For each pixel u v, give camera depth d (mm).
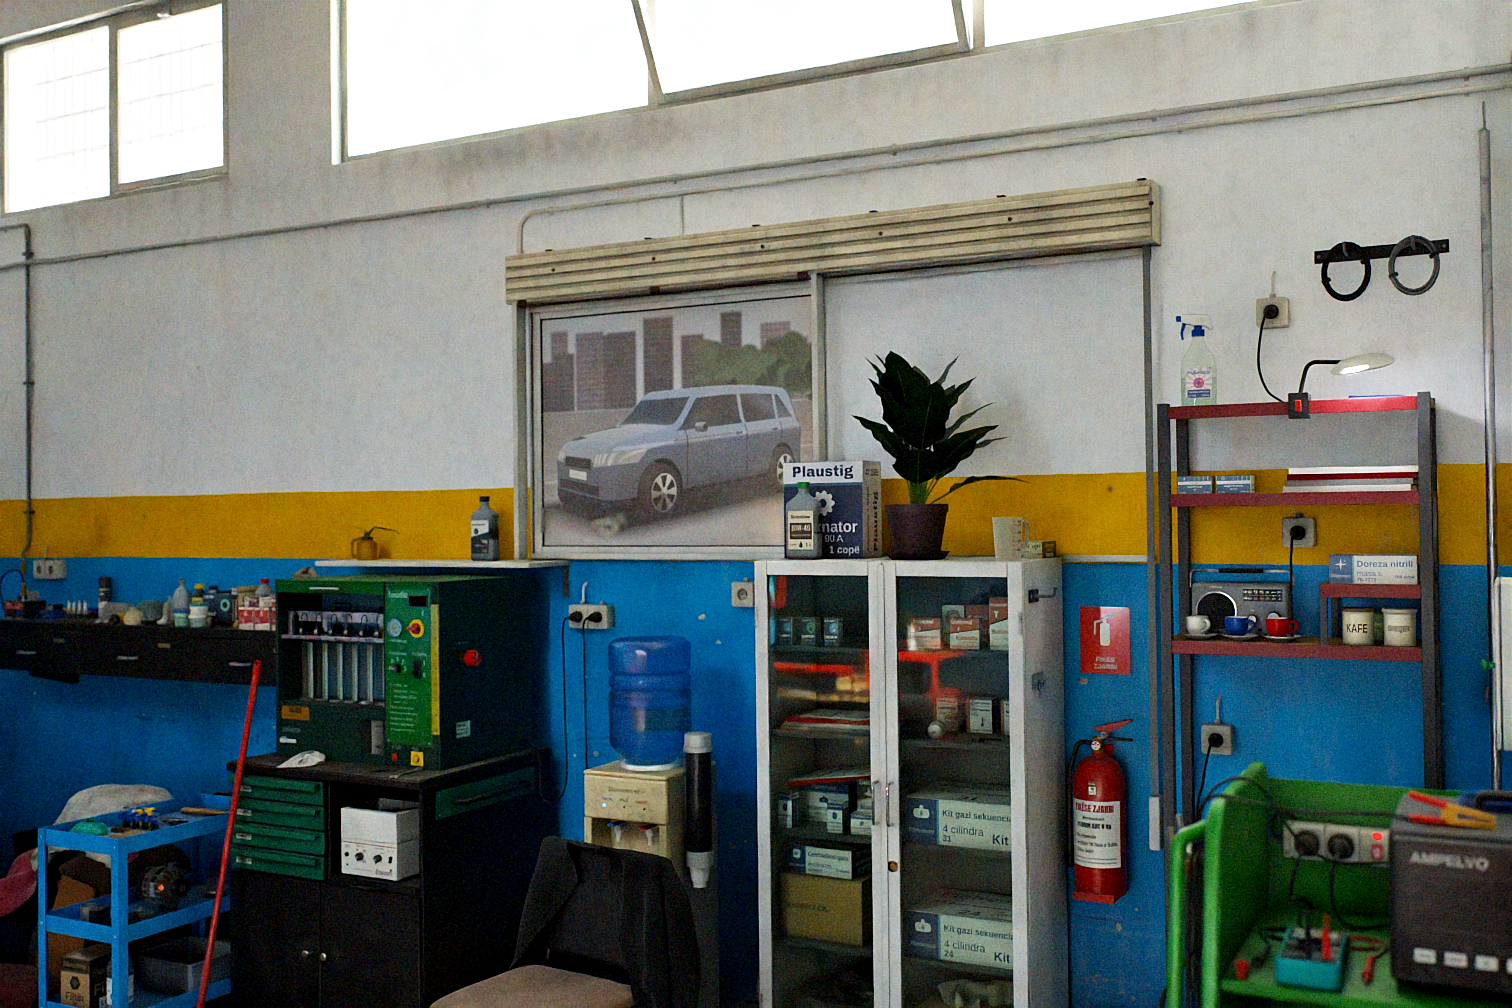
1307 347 4013
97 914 4782
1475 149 3818
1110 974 4262
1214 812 2058
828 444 4711
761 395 4809
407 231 5570
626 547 5049
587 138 5172
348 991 4649
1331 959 1974
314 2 5811
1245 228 4094
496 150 5367
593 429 5129
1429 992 1944
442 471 5480
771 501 4788
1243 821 2198
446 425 5472
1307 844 2311
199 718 6098
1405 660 3630
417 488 5538
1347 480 3713
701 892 4592
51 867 5621
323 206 5780
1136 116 4218
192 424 6130
